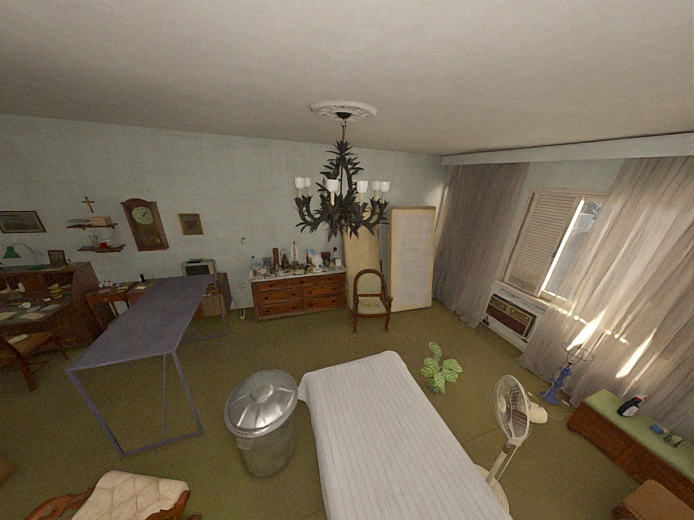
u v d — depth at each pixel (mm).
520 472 1830
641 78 907
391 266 3717
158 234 2899
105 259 2929
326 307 3821
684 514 1323
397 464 1406
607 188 2225
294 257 3678
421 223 3752
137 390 2351
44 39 827
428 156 3930
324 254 3860
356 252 3813
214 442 1934
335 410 1708
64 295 2645
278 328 3389
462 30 670
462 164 3582
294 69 971
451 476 1365
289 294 3502
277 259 3605
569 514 1608
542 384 2648
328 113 1575
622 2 542
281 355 2890
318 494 1649
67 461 1766
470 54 794
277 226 3516
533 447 2008
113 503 1301
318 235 3808
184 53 880
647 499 1380
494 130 1925
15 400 2197
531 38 691
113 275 3029
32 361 2634
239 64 949
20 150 2322
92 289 2878
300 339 3185
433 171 4081
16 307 2420
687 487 1531
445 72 934
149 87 1276
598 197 2295
